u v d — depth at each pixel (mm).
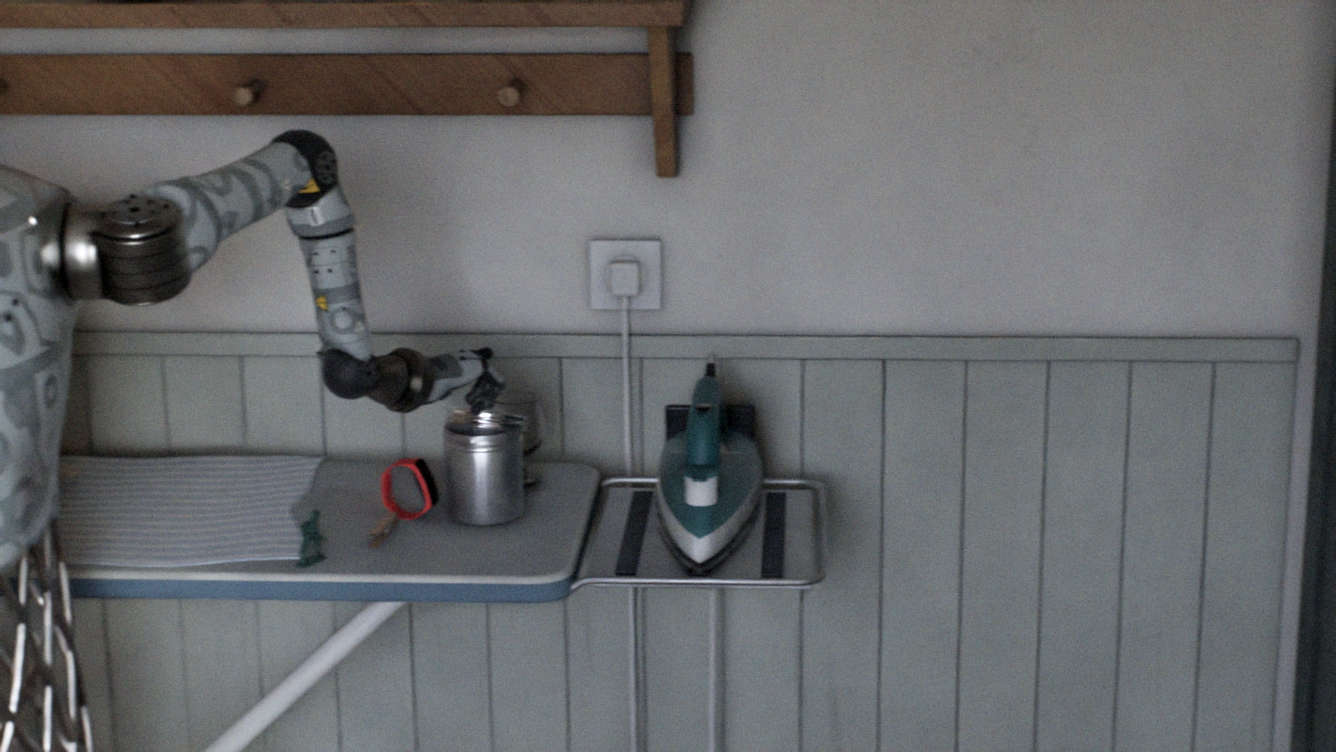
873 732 2941
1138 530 2848
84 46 2775
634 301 2807
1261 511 2832
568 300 2821
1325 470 2725
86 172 2816
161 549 2487
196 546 2494
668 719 2954
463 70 2734
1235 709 2903
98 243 2064
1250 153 2723
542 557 2453
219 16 2561
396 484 2685
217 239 2131
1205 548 2850
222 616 2954
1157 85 2708
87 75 2763
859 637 2908
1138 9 2686
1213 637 2879
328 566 2435
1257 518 2835
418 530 2537
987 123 2732
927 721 2933
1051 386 2807
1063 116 2725
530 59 2725
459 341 2831
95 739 3011
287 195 2227
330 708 2979
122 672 2984
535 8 2537
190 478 2712
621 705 2953
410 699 2969
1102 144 2731
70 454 2908
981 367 2806
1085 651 2895
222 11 2559
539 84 2733
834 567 2885
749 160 2762
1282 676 2894
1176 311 2779
